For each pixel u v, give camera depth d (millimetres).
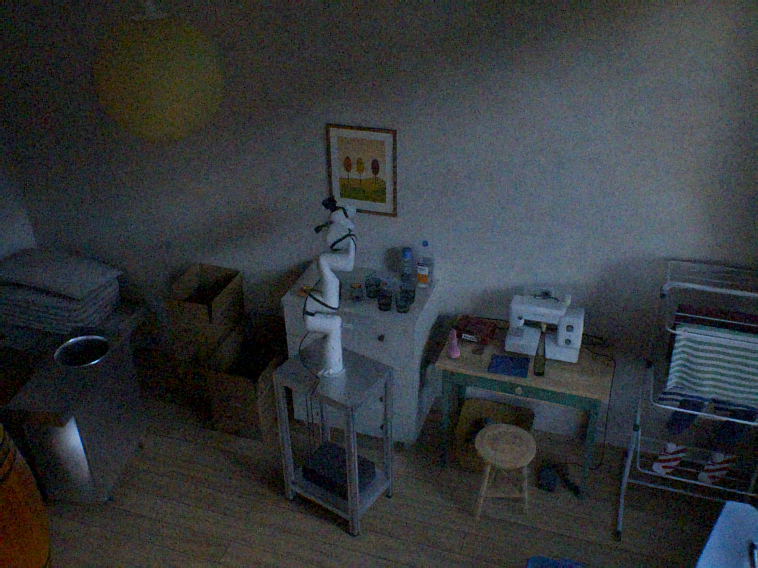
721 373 3294
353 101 3975
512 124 3749
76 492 3990
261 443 4552
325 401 3574
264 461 4421
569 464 4348
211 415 4783
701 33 3274
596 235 3884
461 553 3827
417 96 3843
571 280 4056
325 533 3955
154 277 5082
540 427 4592
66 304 4670
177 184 4634
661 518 3994
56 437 3801
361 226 4335
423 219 4178
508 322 4282
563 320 3853
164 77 2228
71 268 4766
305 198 4370
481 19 3554
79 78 4493
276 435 4610
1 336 4833
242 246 4699
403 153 4024
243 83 4141
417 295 4162
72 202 5000
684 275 3831
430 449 4478
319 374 3655
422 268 4161
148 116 2279
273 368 4517
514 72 3622
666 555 3790
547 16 3450
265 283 4782
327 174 4243
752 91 3317
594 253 3936
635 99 3497
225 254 4777
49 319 4737
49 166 4913
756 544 2759
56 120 4708
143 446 4546
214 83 2350
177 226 4797
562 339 3908
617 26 3372
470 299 4328
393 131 3963
